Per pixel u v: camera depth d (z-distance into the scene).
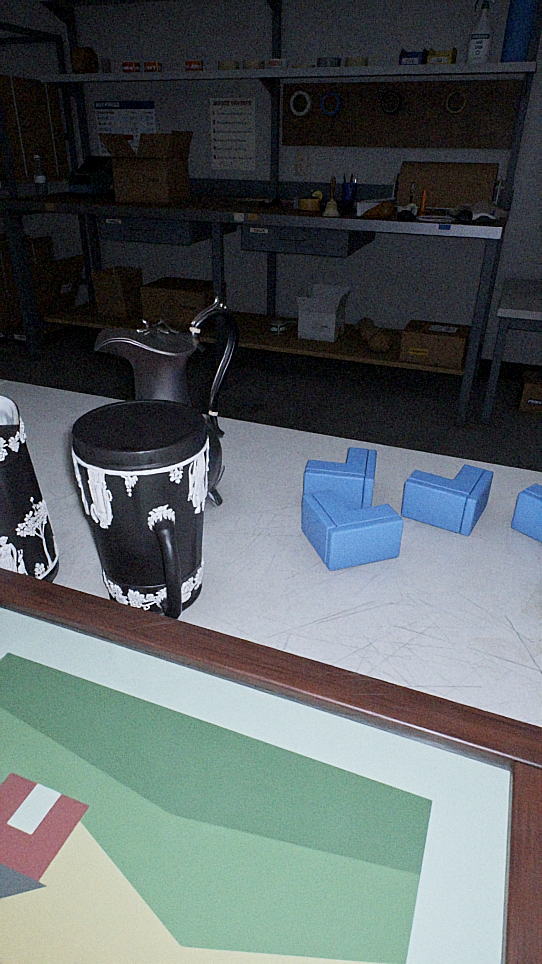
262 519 0.754
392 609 0.612
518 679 0.534
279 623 0.592
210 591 0.633
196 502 0.552
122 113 3.643
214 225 2.907
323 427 2.887
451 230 2.504
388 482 0.840
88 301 4.341
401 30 2.963
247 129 3.424
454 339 2.917
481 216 2.541
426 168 2.999
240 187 3.577
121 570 0.565
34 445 0.928
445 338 2.930
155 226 3.012
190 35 3.316
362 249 3.491
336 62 2.928
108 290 3.686
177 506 0.535
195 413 0.563
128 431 0.528
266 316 3.811
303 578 0.654
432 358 2.996
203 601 0.619
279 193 3.511
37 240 4.017
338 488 0.757
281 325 3.440
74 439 0.520
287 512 0.769
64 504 0.780
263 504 0.786
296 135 3.326
